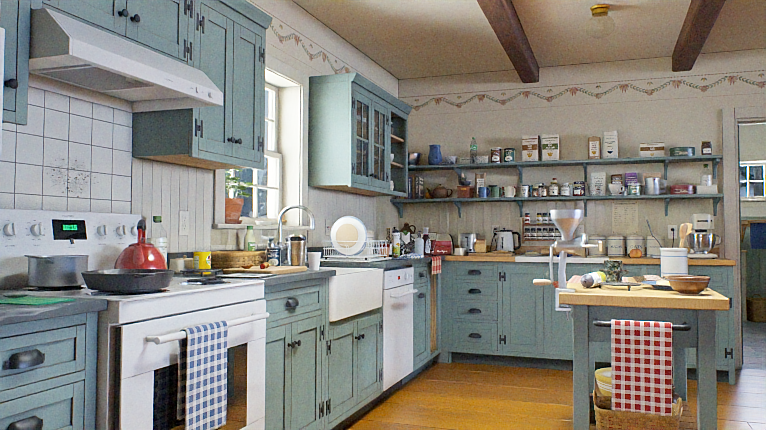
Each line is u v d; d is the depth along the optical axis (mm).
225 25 2789
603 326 2356
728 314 4544
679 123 5253
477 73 5856
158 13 2382
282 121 4187
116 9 2168
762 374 4858
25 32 1828
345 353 3339
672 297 2313
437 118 5972
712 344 2298
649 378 2284
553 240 5497
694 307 2286
